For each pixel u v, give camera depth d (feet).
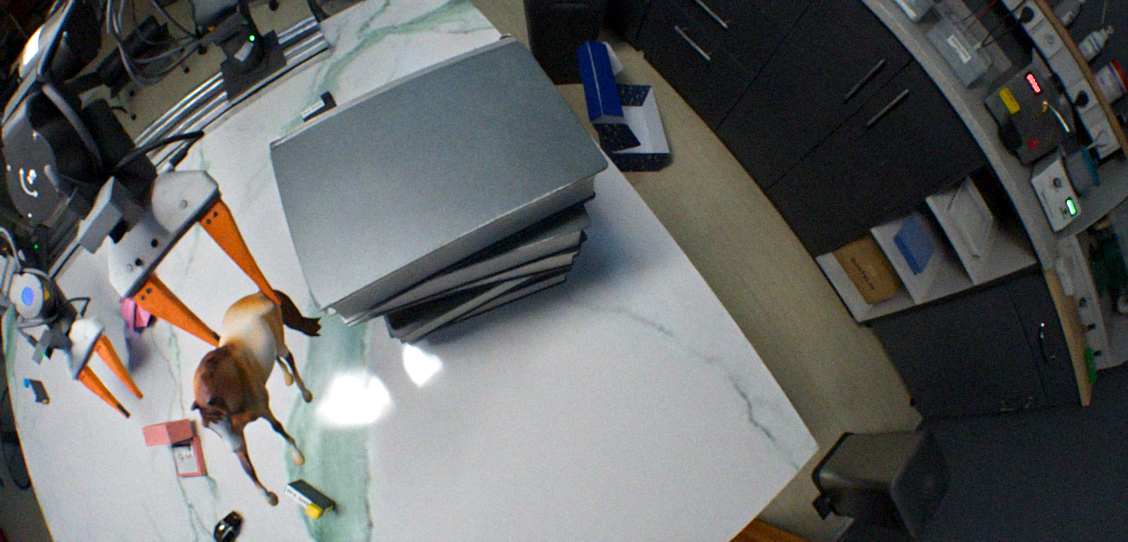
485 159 1.009
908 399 4.587
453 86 1.060
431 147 0.997
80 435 1.168
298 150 0.942
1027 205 1.988
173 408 1.415
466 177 0.988
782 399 1.915
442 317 1.557
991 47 2.550
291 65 1.949
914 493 2.813
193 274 1.625
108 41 4.290
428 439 1.635
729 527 1.694
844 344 4.652
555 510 1.626
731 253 4.743
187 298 1.586
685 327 1.948
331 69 2.077
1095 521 1.022
